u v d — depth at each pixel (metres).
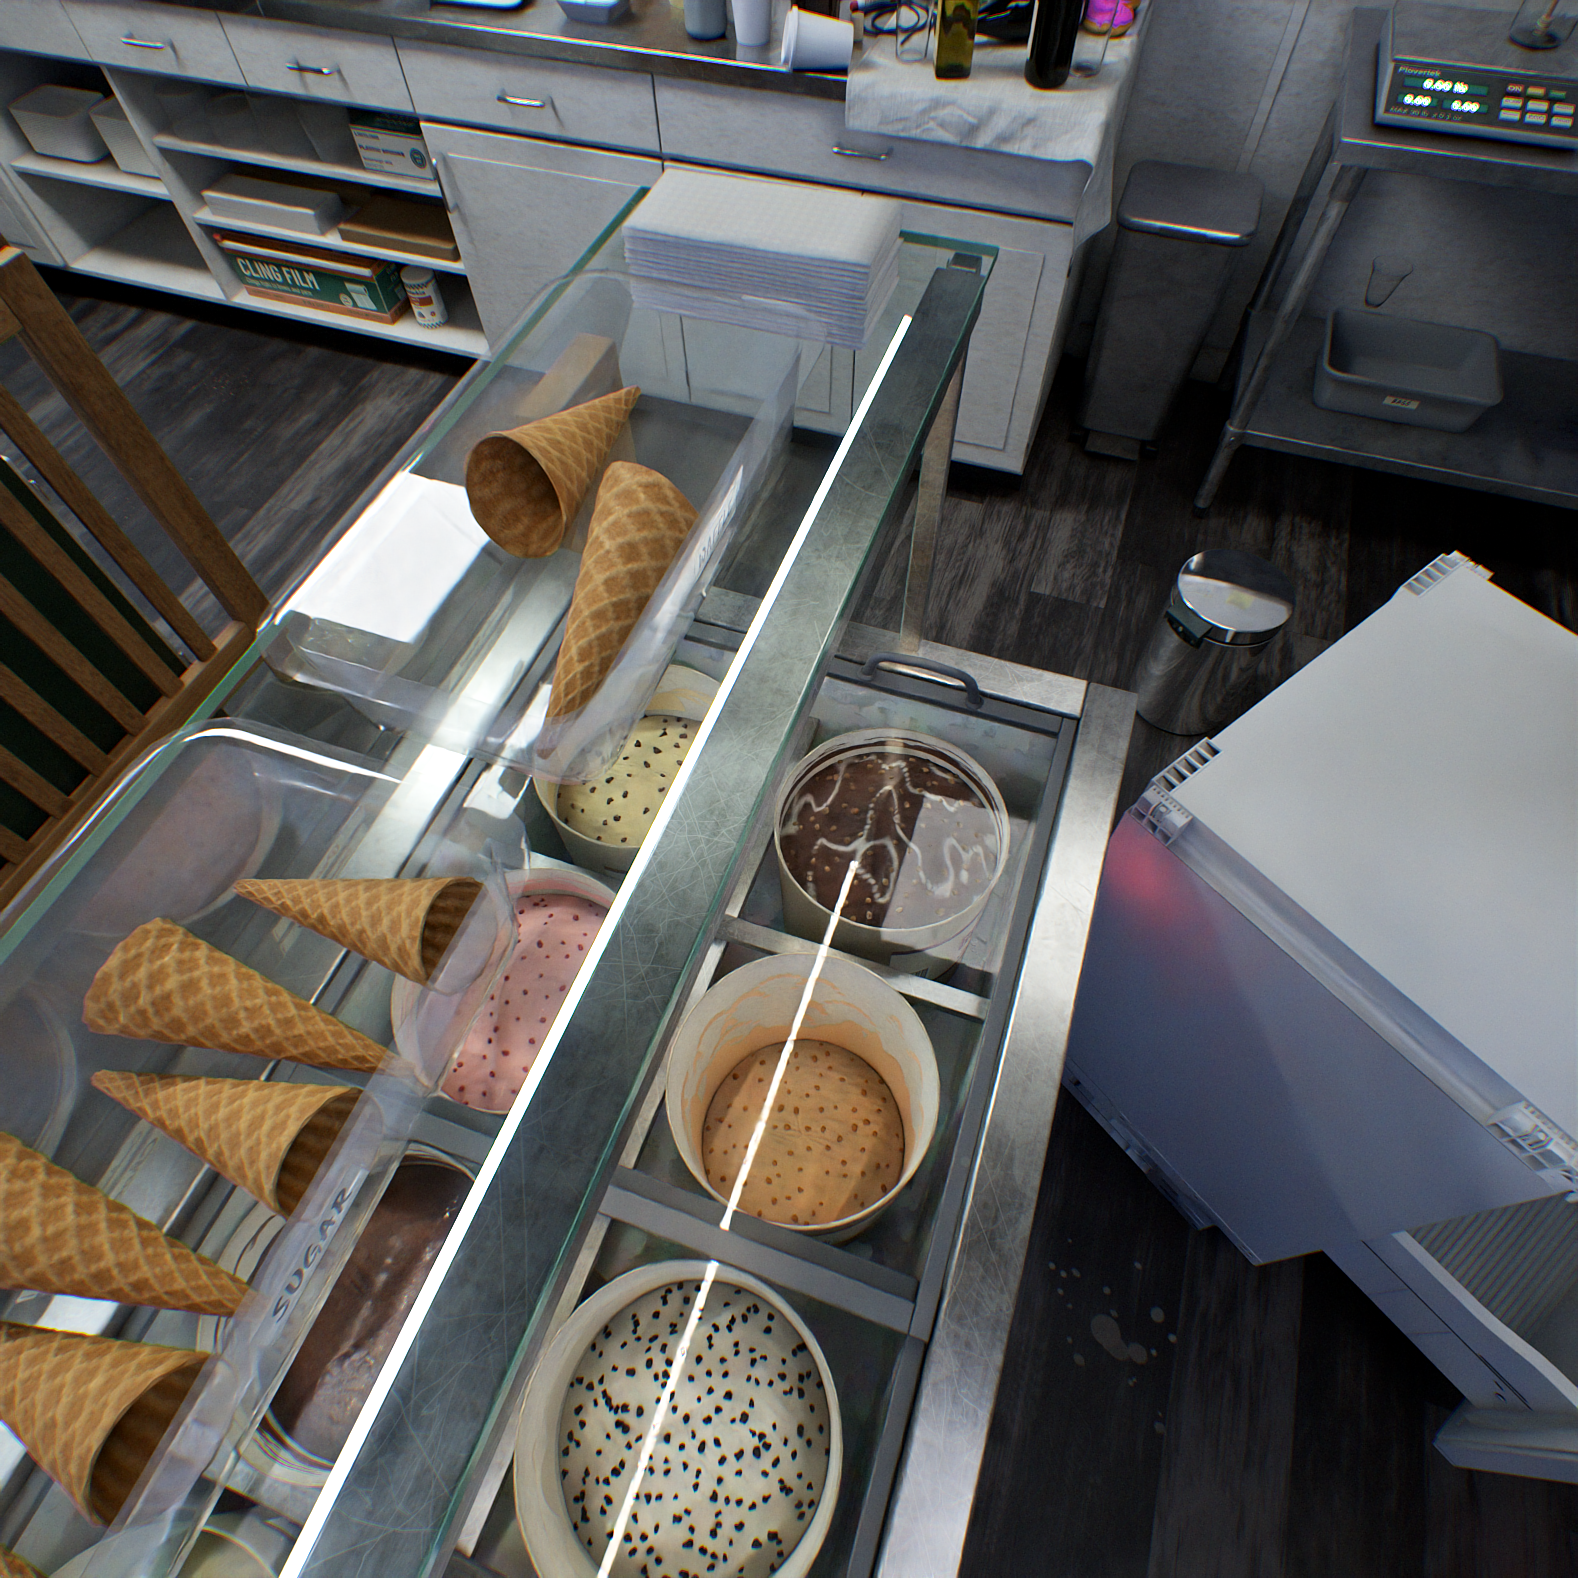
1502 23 1.740
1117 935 1.202
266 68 2.120
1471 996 0.881
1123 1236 1.523
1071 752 0.980
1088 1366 1.429
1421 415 2.141
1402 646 1.105
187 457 2.584
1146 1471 1.360
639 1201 0.747
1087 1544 1.317
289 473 2.542
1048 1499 1.344
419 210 2.522
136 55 2.203
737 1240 0.731
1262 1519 1.329
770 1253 0.726
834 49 1.707
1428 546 2.328
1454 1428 1.230
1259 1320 1.457
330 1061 0.358
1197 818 0.988
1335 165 2.188
